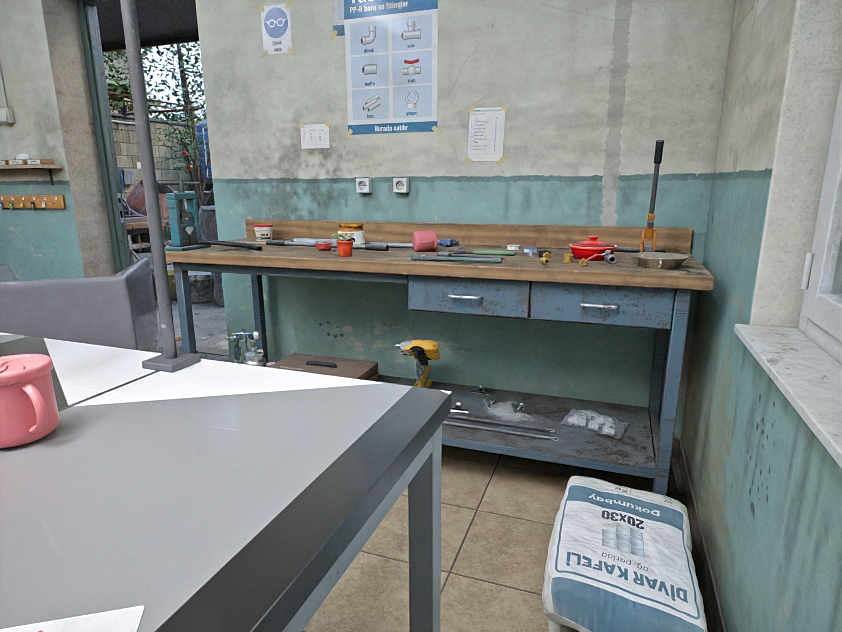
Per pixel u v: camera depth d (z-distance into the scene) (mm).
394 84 2292
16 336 1001
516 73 2120
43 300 2237
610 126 2051
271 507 465
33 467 533
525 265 1722
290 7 2371
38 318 2243
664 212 2056
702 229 2025
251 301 2808
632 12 1942
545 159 2157
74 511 461
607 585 1178
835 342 1051
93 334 2318
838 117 1096
